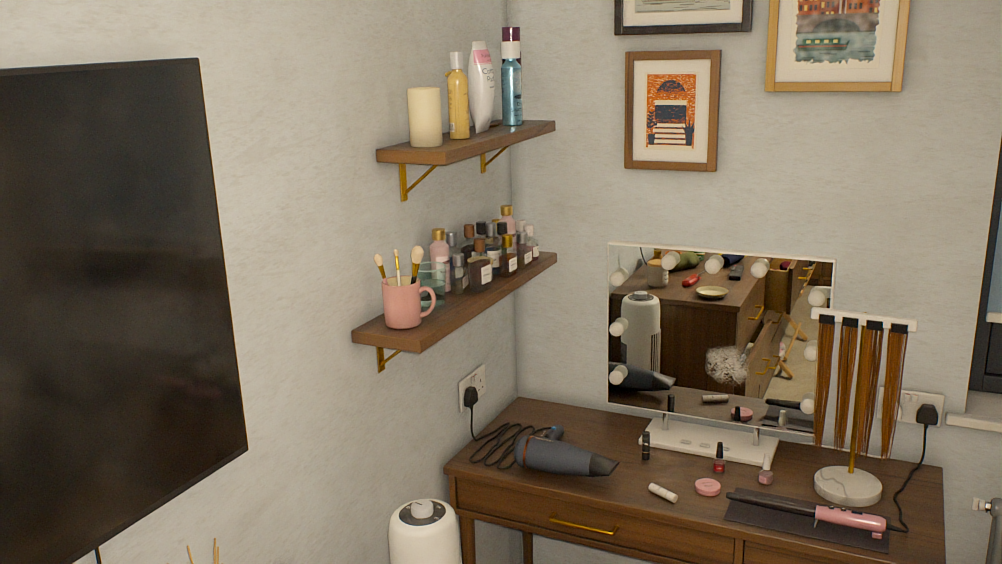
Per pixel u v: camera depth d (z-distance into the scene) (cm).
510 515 217.1
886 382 191.7
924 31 190.4
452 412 225.0
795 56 201.7
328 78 164.5
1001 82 186.7
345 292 176.3
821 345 196.9
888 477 207.8
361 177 177.5
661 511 196.6
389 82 183.5
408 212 195.6
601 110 227.5
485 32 221.3
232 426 141.4
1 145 101.0
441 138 183.1
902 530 181.1
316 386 170.4
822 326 196.0
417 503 173.4
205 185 130.9
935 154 196.0
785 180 211.9
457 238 218.2
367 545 193.3
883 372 214.1
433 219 206.2
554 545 272.8
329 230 169.4
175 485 131.2
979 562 216.4
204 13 134.8
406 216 195.0
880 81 195.4
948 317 204.1
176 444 130.6
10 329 104.2
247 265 149.1
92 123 111.9
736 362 216.0
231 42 140.6
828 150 205.7
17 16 107.1
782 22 201.0
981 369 218.9
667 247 216.1
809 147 207.4
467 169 219.6
